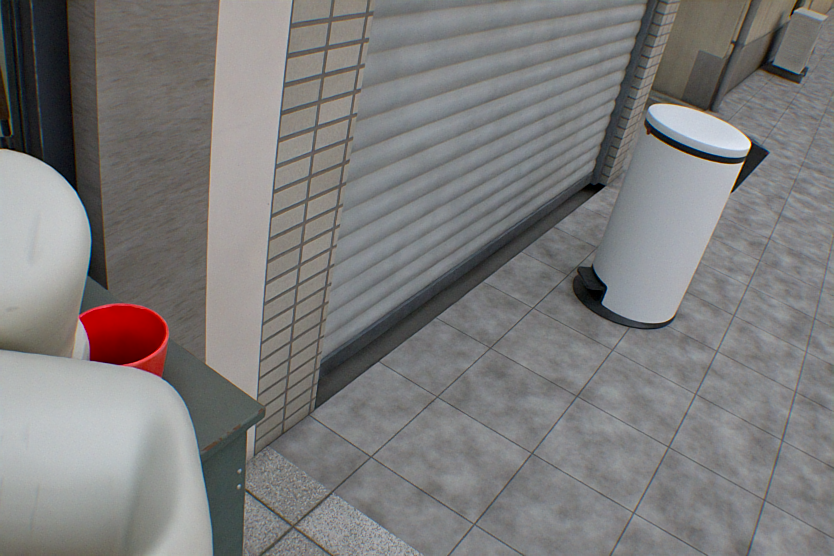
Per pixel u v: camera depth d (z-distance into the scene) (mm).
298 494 1568
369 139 1557
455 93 1803
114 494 221
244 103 1073
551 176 2807
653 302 2335
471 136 1998
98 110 851
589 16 2345
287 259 1379
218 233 1167
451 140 1915
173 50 906
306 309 1530
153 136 950
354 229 1696
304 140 1247
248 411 783
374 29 1379
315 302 1549
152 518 196
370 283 1891
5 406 212
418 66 1581
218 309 1264
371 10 1224
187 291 1167
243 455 828
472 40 1737
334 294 1762
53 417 217
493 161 2233
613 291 2376
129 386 240
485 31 1783
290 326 1506
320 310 1584
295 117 1195
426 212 1983
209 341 1284
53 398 221
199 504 203
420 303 2239
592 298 2456
